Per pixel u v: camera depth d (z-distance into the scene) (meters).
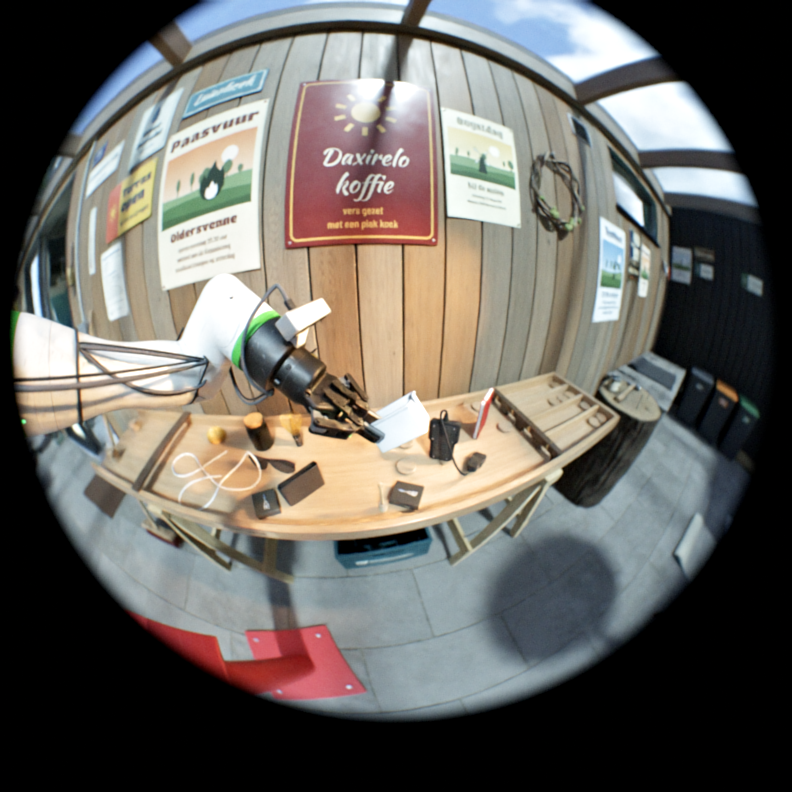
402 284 0.656
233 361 0.253
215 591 0.275
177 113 0.220
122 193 0.247
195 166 0.356
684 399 0.842
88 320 0.315
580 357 0.967
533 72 0.363
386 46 0.314
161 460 0.359
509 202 0.613
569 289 0.792
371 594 0.505
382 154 0.493
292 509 0.369
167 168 0.312
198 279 0.487
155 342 0.186
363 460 0.538
